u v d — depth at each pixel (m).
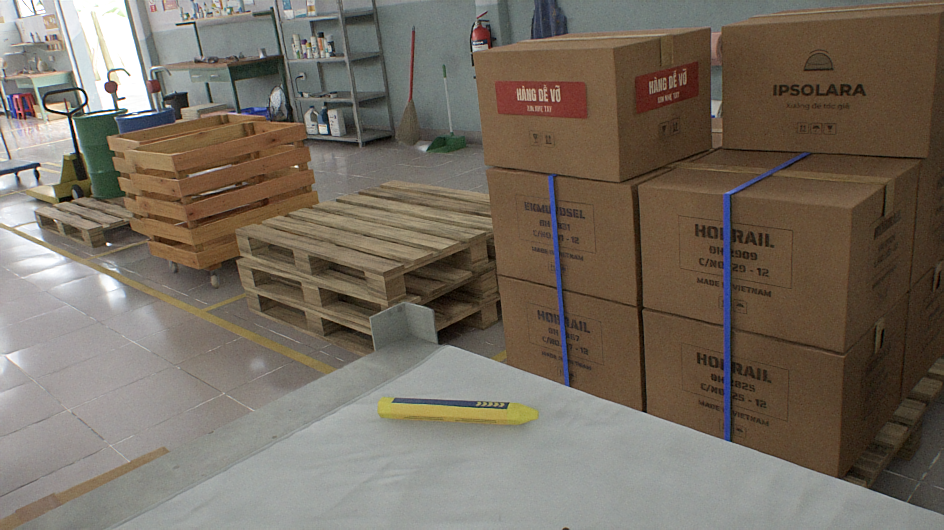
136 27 10.924
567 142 2.057
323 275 3.183
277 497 0.476
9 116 15.407
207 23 9.719
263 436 0.548
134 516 0.474
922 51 1.786
